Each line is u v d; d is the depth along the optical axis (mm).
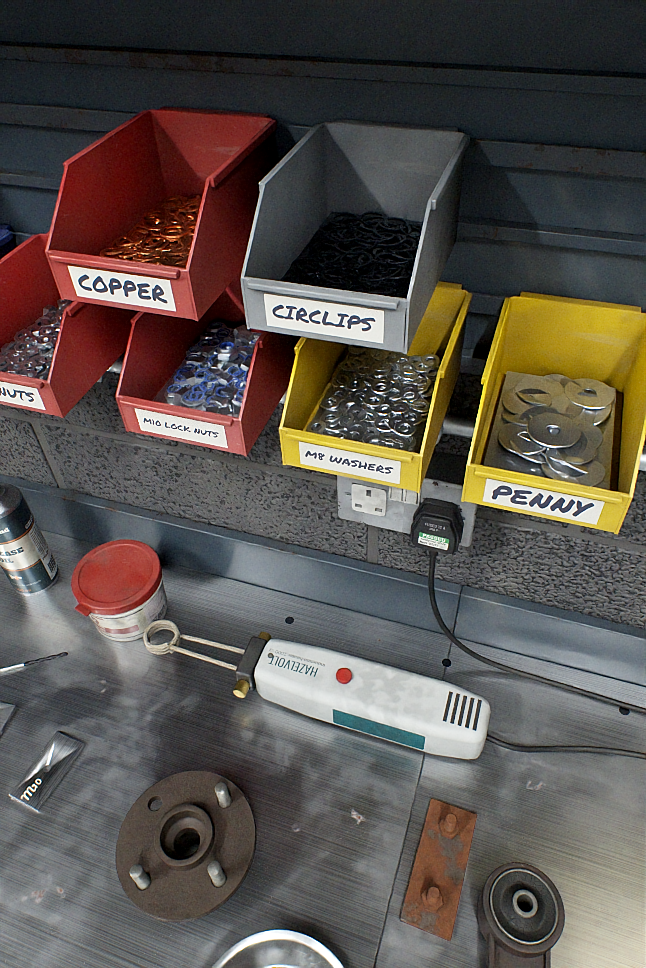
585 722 795
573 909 663
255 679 799
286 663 793
